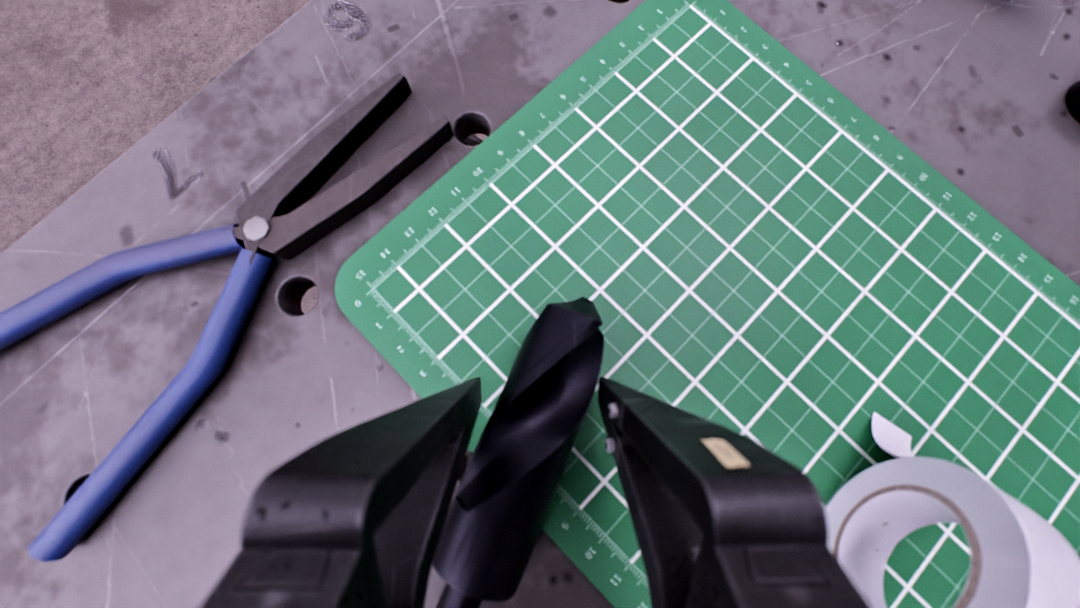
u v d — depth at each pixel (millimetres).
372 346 155
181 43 1146
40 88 1111
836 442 150
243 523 64
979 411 153
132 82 1120
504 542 114
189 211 163
